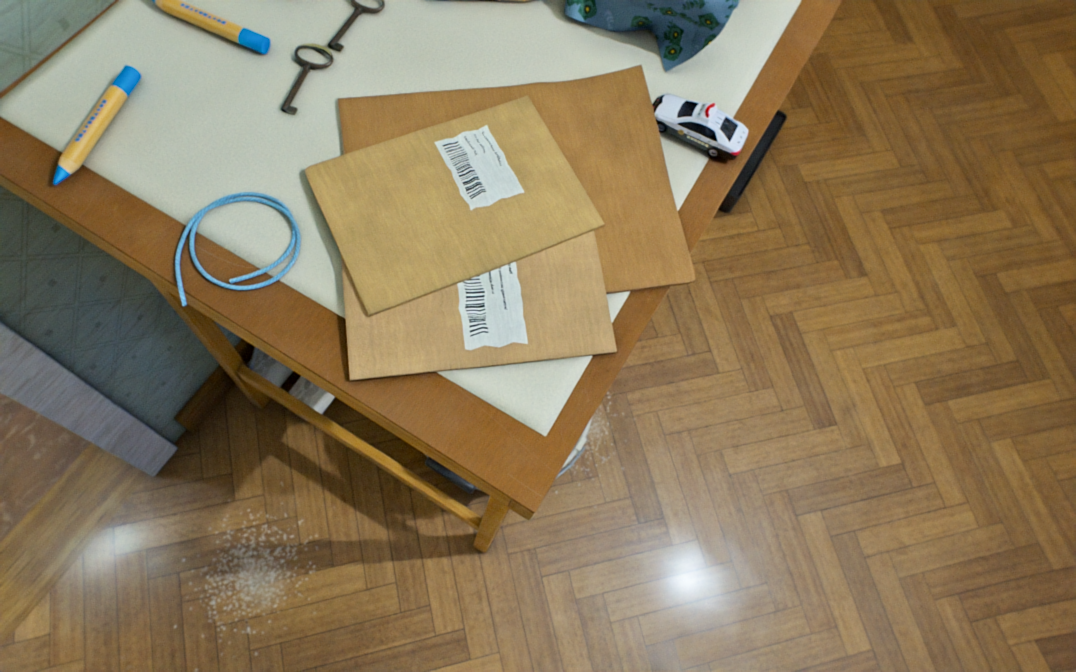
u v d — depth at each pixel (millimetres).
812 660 1277
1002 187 1701
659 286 601
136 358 1060
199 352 1210
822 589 1323
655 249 612
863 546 1359
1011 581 1362
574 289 585
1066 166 1740
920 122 1750
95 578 1214
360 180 601
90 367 977
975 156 1728
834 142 1702
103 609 1199
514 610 1259
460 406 550
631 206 626
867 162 1690
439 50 672
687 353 1468
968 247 1630
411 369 550
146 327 1041
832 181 1660
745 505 1365
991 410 1488
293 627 1216
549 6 705
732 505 1363
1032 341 1557
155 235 577
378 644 1219
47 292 834
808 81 1763
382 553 1272
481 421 547
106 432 1073
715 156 655
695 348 1474
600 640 1254
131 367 1061
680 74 689
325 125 630
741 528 1349
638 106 651
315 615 1226
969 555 1372
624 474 1364
